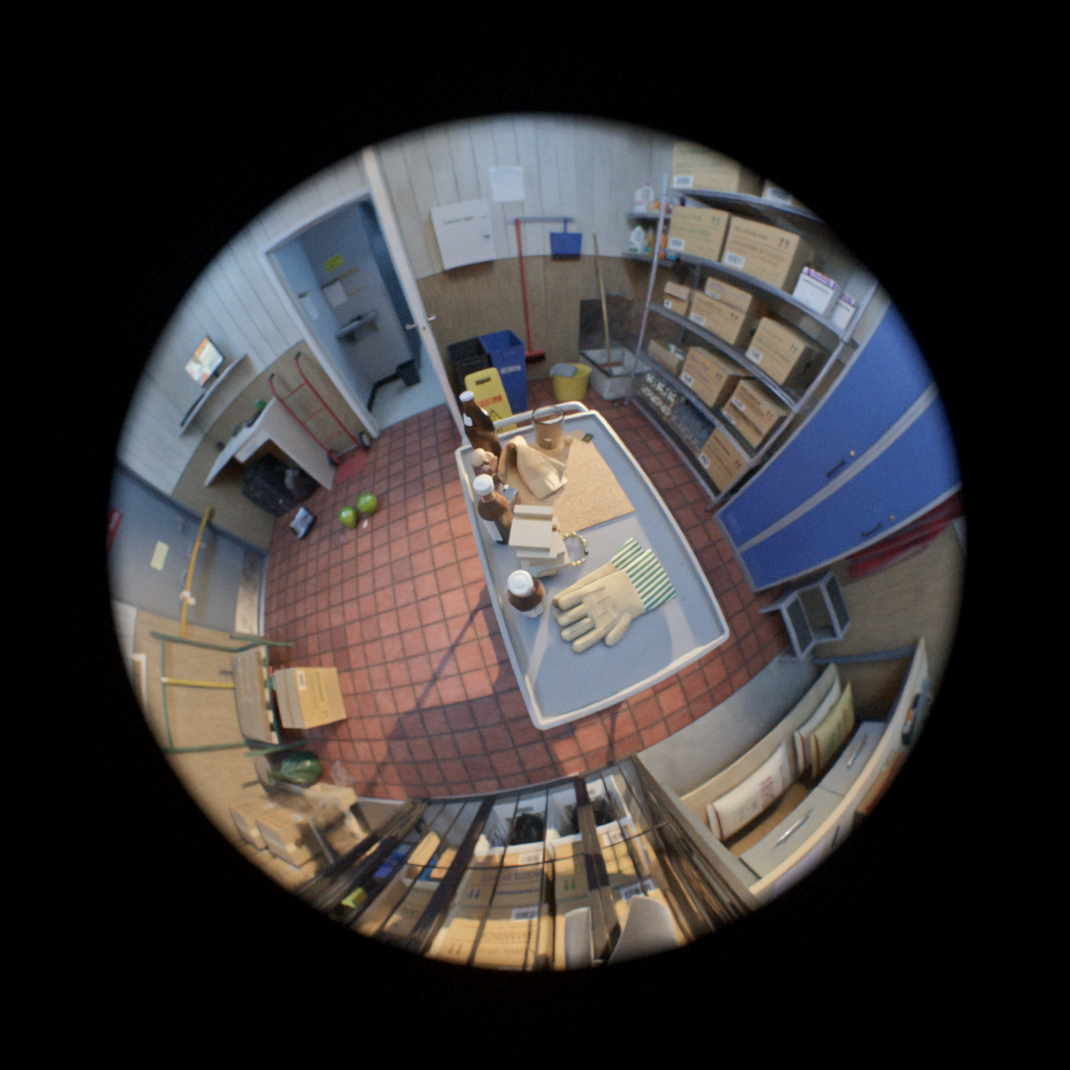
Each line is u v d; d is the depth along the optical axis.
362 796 0.772
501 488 0.525
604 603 0.440
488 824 0.666
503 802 0.824
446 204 0.495
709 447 1.256
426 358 2.686
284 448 1.189
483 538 0.538
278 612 1.313
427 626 1.254
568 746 0.956
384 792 0.809
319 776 0.787
